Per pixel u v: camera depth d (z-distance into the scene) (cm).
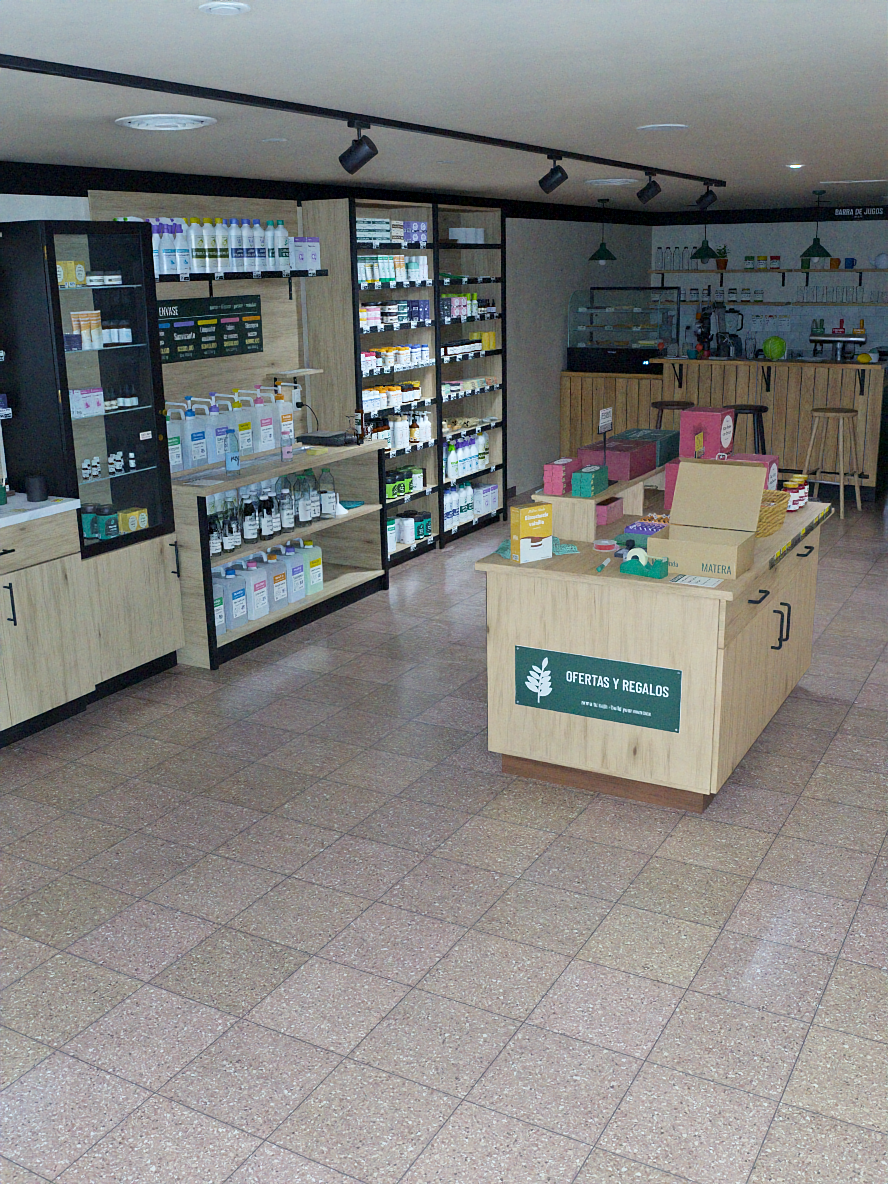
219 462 567.2
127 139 405.1
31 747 453.7
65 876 355.8
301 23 220.1
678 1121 248.1
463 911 332.6
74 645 471.8
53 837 380.7
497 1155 239.8
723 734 380.3
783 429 891.8
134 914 334.1
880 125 404.9
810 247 803.1
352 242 626.7
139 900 341.6
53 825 389.0
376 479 648.4
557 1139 243.9
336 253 634.6
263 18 214.6
